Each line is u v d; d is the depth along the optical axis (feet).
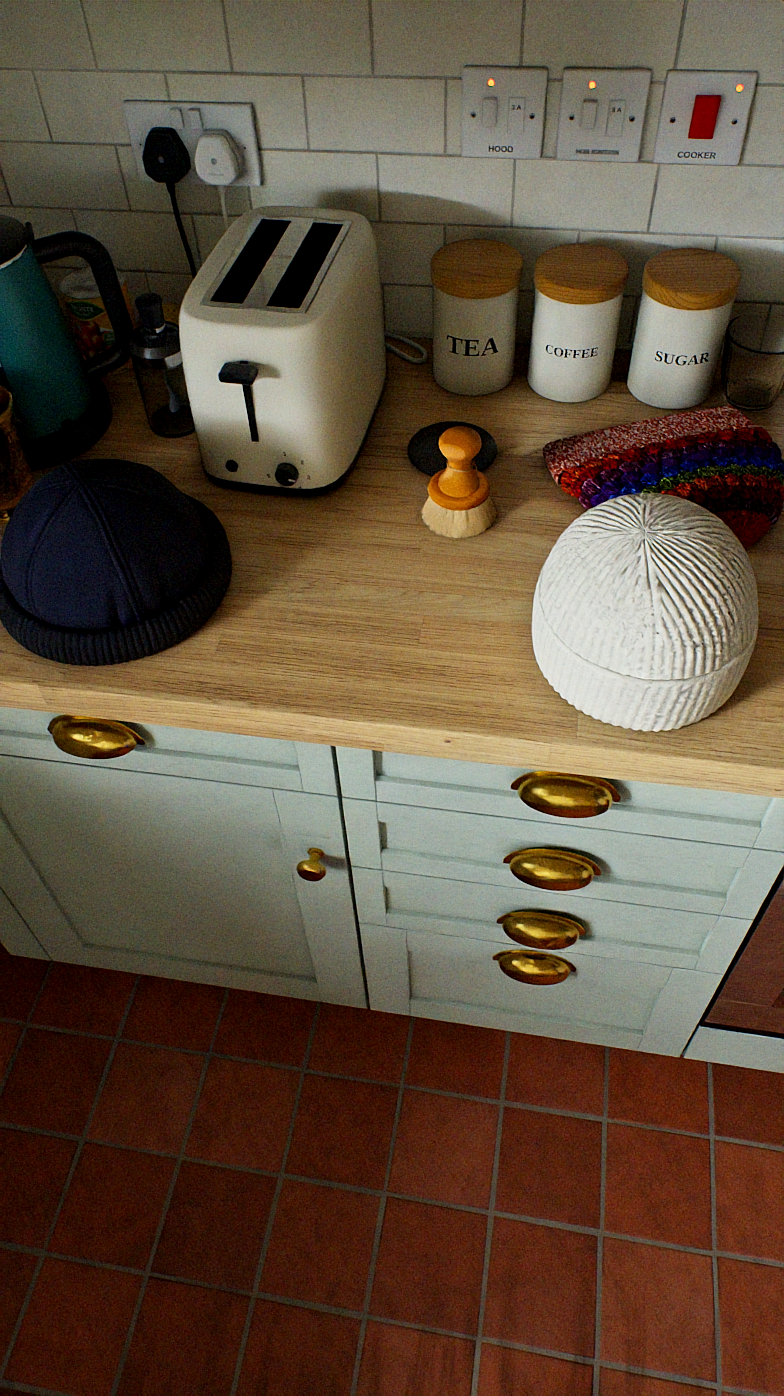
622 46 3.174
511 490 3.437
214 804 3.575
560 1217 4.687
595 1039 4.646
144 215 3.888
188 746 3.356
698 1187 4.743
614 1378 4.284
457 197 3.628
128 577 2.885
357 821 3.494
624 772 2.790
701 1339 4.360
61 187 3.858
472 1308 4.468
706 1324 4.395
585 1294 4.486
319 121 3.507
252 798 3.497
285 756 3.302
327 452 3.317
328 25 3.271
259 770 3.348
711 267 3.438
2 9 3.403
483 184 3.577
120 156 3.724
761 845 3.178
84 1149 4.966
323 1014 5.354
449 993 4.589
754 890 3.394
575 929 3.796
